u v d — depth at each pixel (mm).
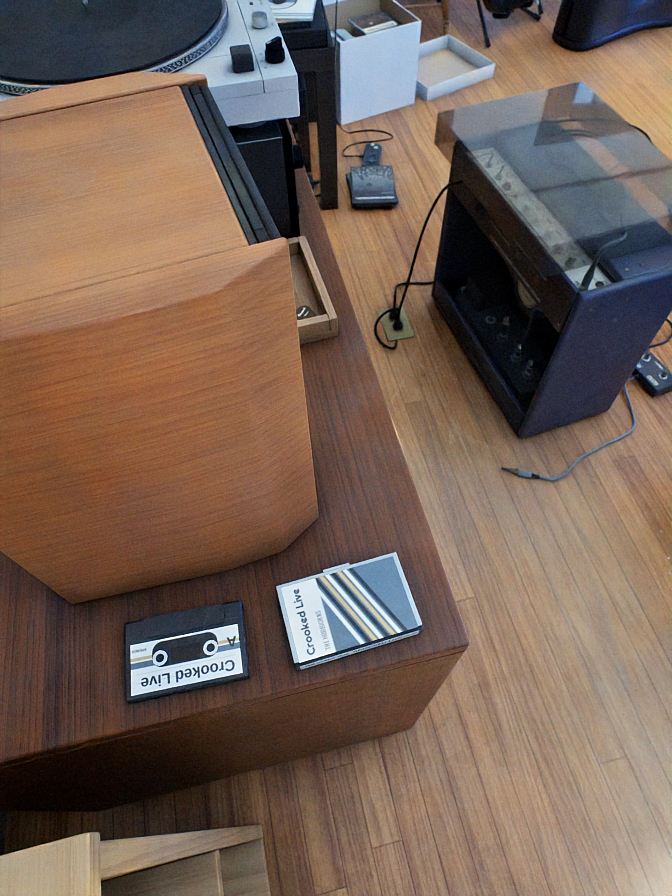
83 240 292
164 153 331
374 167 1874
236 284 277
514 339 1411
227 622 496
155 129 344
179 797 982
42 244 291
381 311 1565
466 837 944
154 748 559
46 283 276
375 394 635
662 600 1142
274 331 323
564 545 1206
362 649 485
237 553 505
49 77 570
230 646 486
